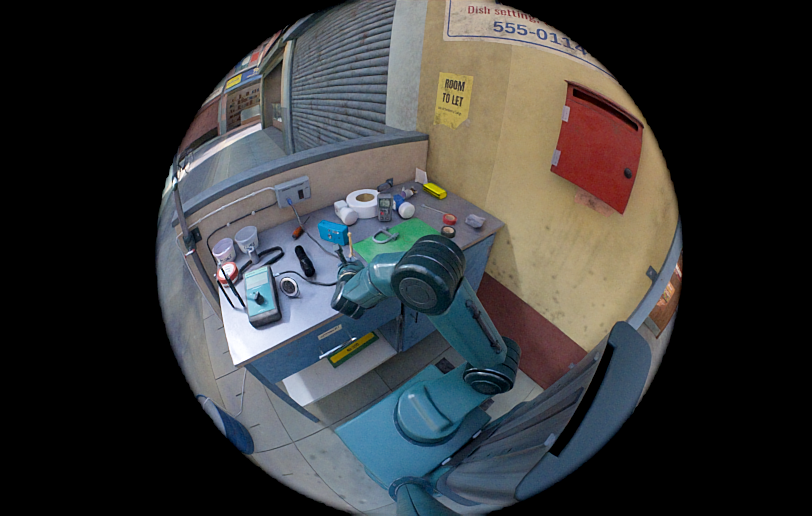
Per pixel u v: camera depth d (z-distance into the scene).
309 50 2.002
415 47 0.929
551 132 0.695
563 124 0.554
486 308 1.342
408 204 0.936
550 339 1.040
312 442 0.866
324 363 0.976
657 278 0.475
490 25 0.584
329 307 0.622
